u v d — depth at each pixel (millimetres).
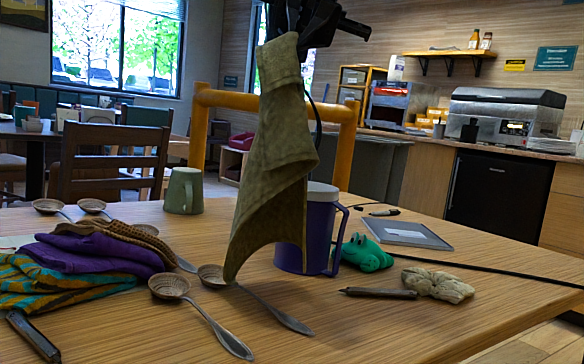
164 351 510
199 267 696
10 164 2958
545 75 3446
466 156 3085
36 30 4954
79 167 1840
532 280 918
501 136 3099
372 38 4516
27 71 4974
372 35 4516
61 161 1799
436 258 975
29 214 944
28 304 548
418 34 4160
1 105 3283
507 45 3627
